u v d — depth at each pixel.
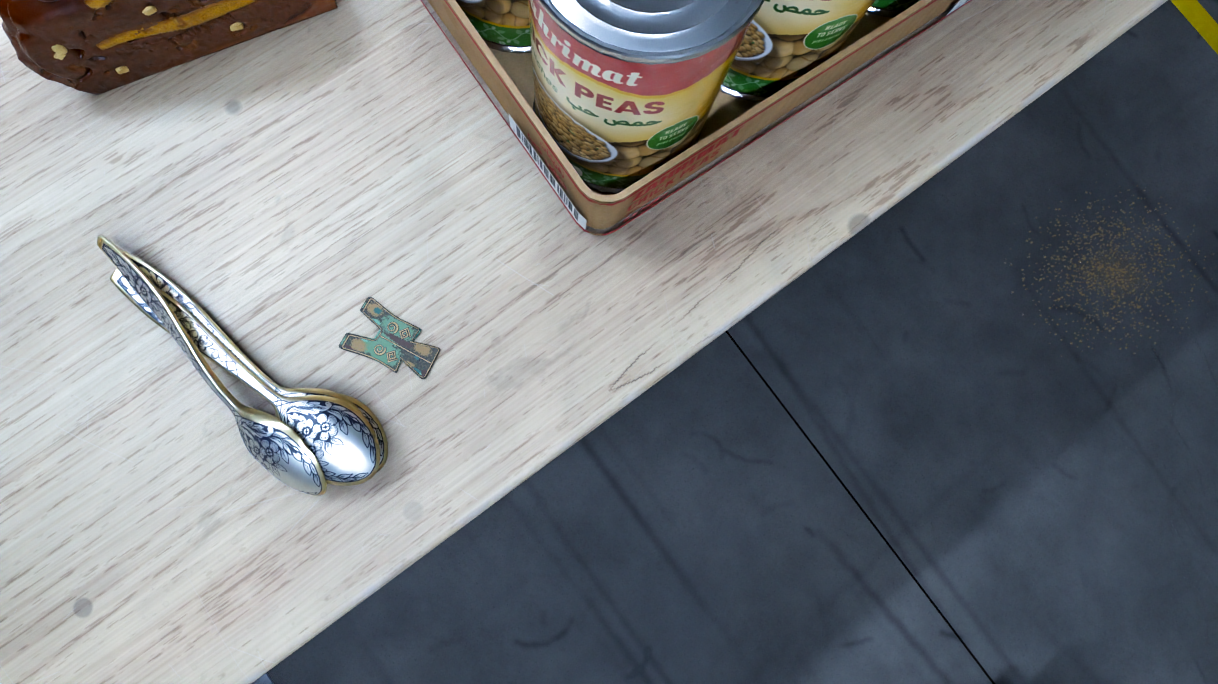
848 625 1.157
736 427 1.198
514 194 0.306
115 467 0.280
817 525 1.180
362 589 0.278
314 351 0.291
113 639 0.270
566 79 0.228
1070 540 1.199
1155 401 1.245
